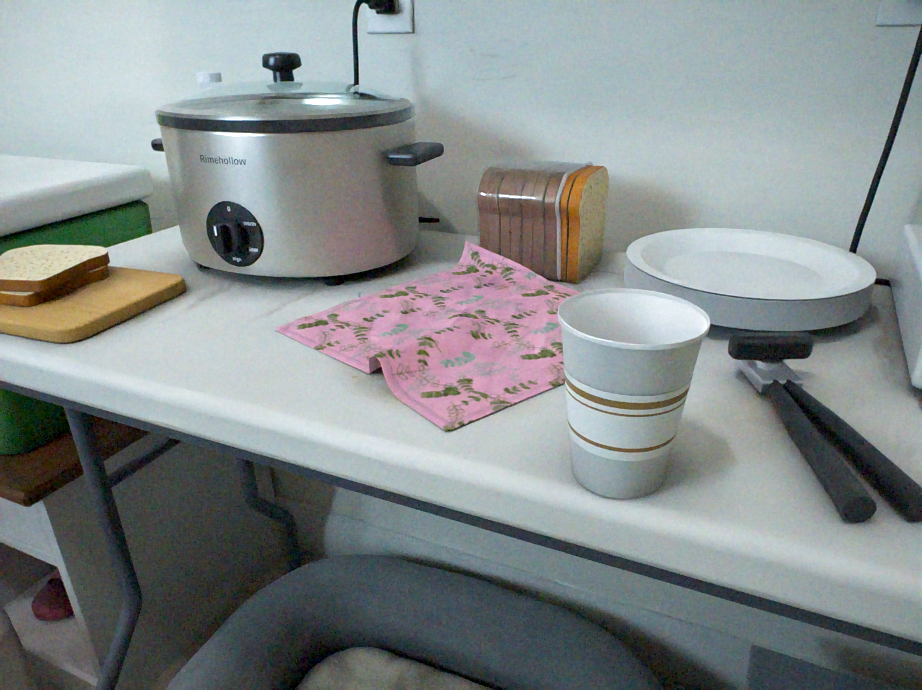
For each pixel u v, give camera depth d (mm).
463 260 782
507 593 1091
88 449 838
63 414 986
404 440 458
